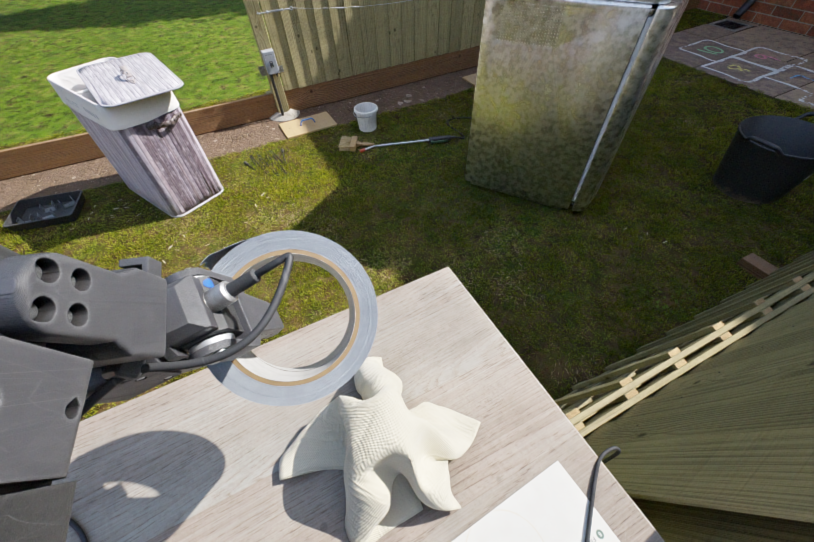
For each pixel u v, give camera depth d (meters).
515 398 0.400
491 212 1.889
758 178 1.772
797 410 0.377
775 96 2.591
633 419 0.654
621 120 1.460
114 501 0.349
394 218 1.880
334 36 2.431
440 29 2.726
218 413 0.398
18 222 1.885
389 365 0.429
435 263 1.671
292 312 1.516
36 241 1.833
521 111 1.609
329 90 2.661
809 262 1.154
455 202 1.950
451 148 2.291
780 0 3.306
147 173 1.724
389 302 0.487
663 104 2.568
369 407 0.316
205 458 0.370
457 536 0.323
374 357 0.433
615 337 1.403
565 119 1.545
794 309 0.880
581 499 0.337
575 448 0.366
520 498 0.338
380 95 2.794
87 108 1.569
